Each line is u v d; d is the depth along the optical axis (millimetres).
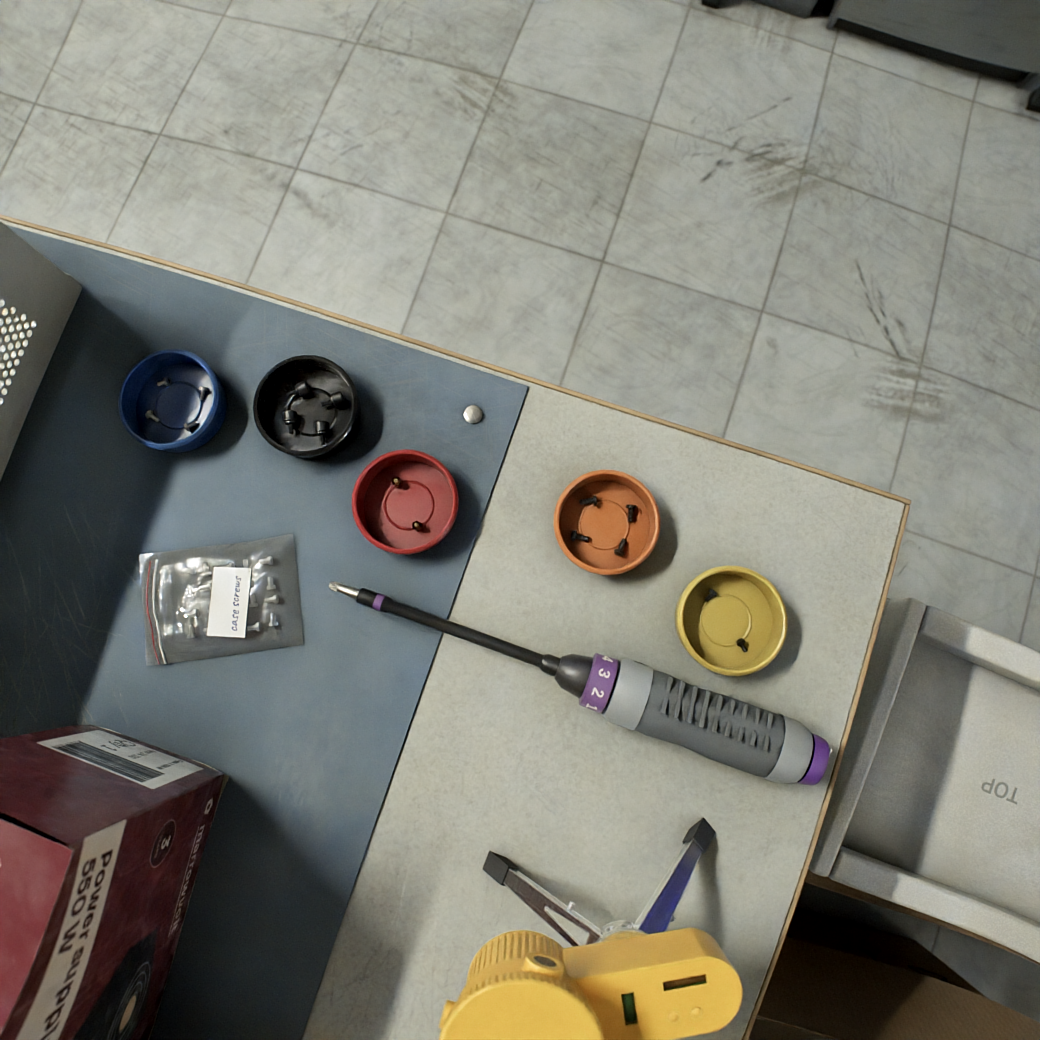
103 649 503
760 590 501
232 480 519
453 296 1363
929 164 1393
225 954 474
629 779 489
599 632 503
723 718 456
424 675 498
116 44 1455
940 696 718
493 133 1409
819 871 655
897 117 1409
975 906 647
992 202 1381
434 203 1389
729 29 1440
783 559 509
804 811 485
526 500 517
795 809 485
